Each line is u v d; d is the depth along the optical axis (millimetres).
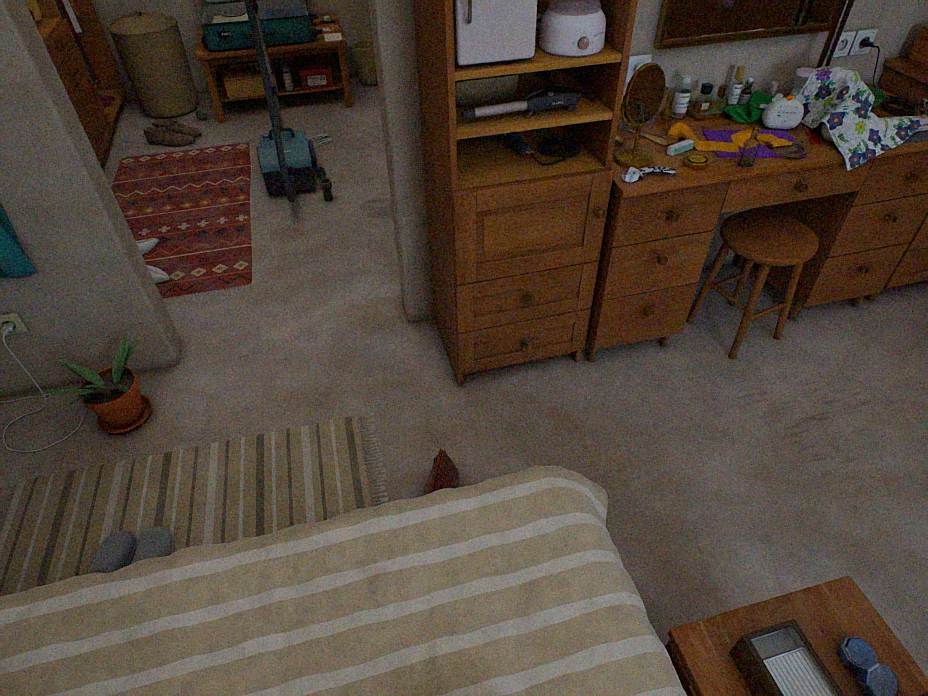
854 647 1087
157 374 2290
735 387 2192
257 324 2491
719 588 1654
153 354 2263
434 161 1834
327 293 2634
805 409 2111
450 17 1375
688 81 2002
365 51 4217
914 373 2228
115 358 2059
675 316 2185
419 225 2189
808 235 2100
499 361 2154
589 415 2108
